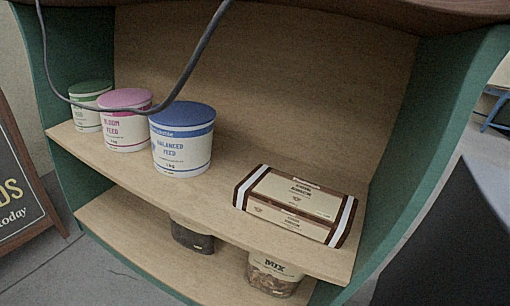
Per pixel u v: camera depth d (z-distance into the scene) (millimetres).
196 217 413
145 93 569
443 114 199
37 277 614
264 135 626
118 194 919
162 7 586
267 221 424
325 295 442
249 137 649
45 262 667
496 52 141
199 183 494
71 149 535
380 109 475
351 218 379
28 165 650
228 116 649
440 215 513
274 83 556
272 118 597
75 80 645
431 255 457
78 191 788
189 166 490
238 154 608
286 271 557
